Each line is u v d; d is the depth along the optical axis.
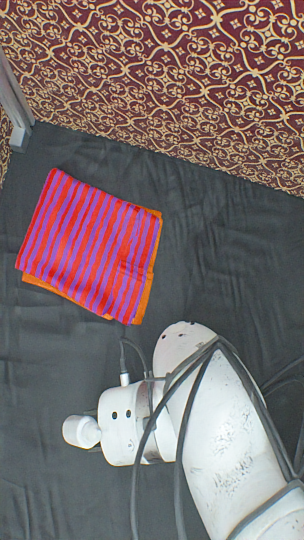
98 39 0.474
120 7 0.417
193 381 0.312
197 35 0.423
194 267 0.660
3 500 0.598
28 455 0.611
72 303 0.652
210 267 0.659
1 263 0.665
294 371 0.628
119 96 0.575
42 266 0.630
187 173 0.688
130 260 0.649
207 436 0.282
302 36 0.376
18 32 0.497
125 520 0.592
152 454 0.405
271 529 0.225
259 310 0.646
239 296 0.651
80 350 0.639
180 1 0.387
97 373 0.632
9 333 0.645
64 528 0.591
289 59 0.410
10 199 0.685
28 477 0.605
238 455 0.279
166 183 0.686
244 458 0.280
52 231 0.633
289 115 0.495
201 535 0.587
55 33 0.483
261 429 0.288
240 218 0.673
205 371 0.314
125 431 0.421
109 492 0.600
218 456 0.279
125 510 0.595
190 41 0.435
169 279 0.657
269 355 0.633
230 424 0.279
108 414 0.432
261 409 0.275
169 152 0.684
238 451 0.278
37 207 0.646
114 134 0.682
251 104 0.502
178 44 0.445
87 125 0.679
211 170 0.689
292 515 0.228
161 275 0.658
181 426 0.262
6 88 0.576
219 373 0.307
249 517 0.236
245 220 0.673
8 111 0.638
